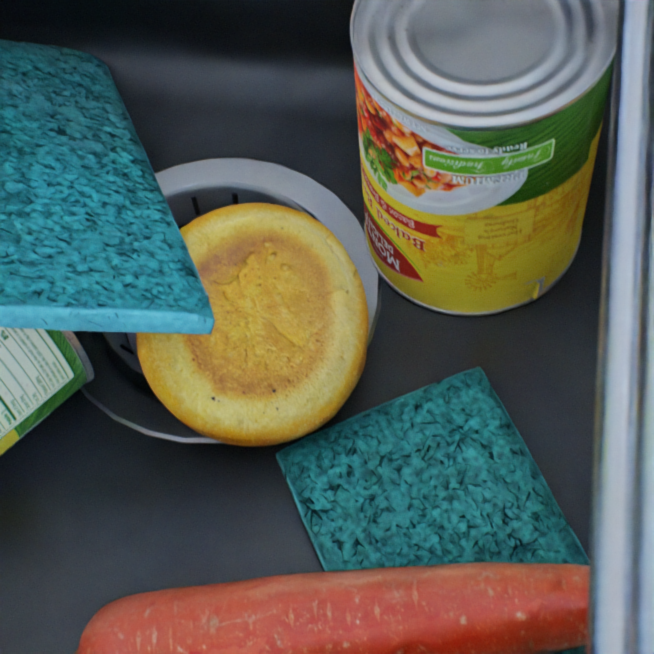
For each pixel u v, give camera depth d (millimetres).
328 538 394
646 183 170
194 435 422
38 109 437
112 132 437
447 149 359
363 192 427
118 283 354
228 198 466
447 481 399
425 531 392
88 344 443
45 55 478
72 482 417
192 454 420
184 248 382
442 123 350
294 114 482
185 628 351
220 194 465
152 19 481
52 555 405
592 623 159
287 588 354
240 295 394
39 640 392
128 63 494
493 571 351
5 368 377
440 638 344
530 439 414
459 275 415
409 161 372
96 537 407
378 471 402
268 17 471
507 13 370
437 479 400
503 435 405
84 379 407
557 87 356
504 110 353
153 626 353
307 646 345
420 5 373
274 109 484
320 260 399
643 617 141
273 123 482
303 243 399
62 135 425
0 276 343
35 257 355
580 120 363
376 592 350
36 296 340
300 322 395
